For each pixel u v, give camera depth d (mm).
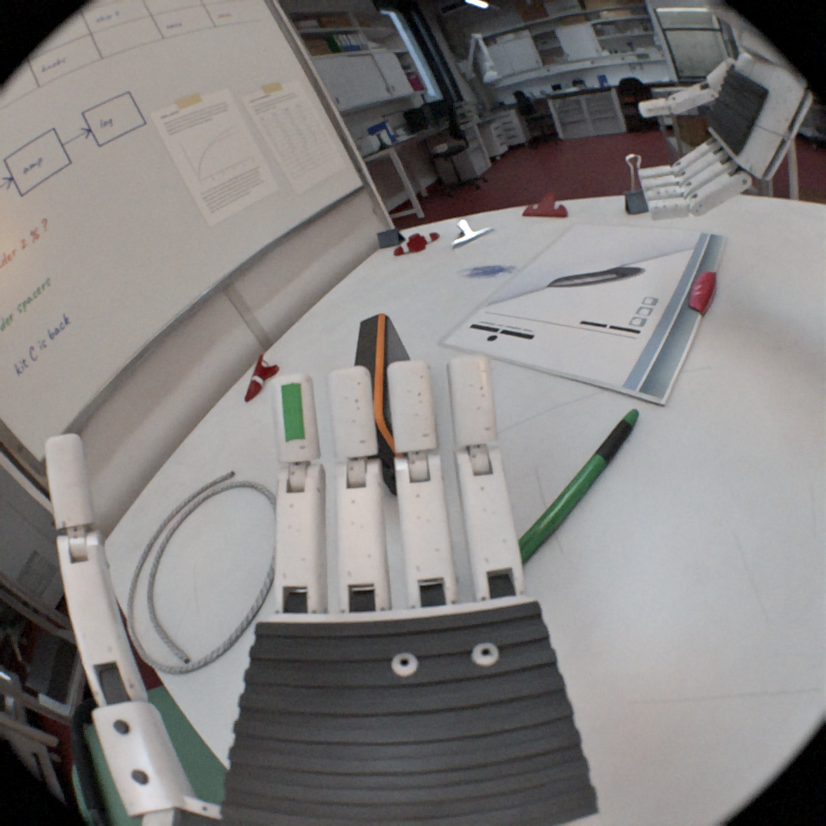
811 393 156
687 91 184
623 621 141
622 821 72
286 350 524
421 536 111
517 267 430
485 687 68
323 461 312
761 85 94
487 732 58
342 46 3033
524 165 4496
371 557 109
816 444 136
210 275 476
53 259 296
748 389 187
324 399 383
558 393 261
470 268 479
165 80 336
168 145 378
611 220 440
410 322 429
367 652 78
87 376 356
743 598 116
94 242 335
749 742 68
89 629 69
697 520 155
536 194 3184
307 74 522
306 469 126
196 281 460
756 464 154
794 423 153
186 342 476
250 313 551
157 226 399
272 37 443
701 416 194
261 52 439
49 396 317
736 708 83
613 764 95
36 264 279
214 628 225
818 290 199
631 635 134
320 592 105
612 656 132
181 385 477
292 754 56
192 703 181
